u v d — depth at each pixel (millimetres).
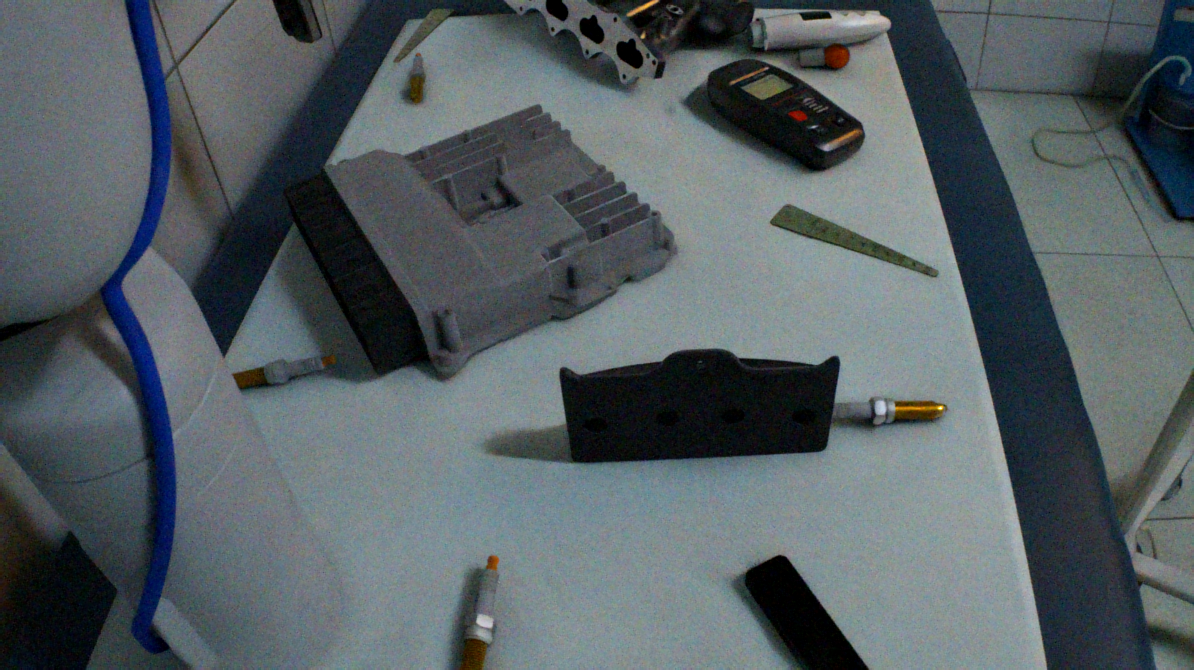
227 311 624
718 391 462
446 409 537
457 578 455
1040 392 518
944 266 595
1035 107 2003
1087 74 1994
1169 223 1677
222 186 772
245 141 810
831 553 449
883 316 565
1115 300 1534
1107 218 1699
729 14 790
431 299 545
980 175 671
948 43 848
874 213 640
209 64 737
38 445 279
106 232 244
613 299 595
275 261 652
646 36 757
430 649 427
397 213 610
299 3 485
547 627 432
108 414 283
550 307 581
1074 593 420
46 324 291
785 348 553
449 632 433
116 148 239
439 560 464
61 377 284
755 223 639
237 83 788
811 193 661
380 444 522
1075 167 1827
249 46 806
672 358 447
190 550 334
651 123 742
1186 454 1144
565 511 481
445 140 679
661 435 485
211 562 345
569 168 665
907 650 406
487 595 432
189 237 721
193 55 710
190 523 328
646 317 581
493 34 882
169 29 671
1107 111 1981
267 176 749
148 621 332
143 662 425
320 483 504
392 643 430
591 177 655
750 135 719
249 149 819
